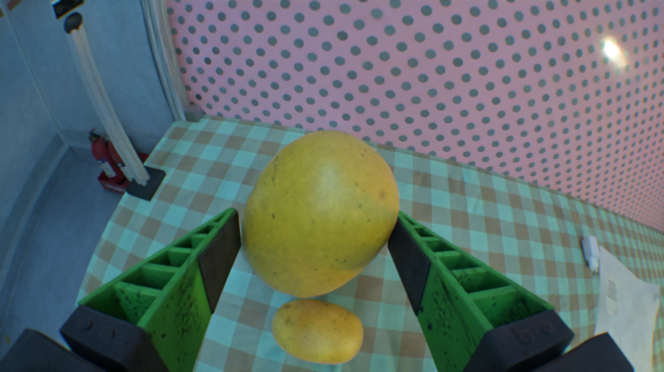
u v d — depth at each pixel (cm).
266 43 36.4
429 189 43.2
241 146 45.8
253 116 49.0
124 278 6.0
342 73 38.7
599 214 43.4
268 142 46.7
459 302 6.3
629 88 21.5
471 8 25.9
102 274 28.9
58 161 134.7
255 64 39.7
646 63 15.9
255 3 31.1
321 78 40.1
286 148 11.4
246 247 12.7
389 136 46.8
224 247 10.5
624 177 35.4
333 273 11.0
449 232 38.6
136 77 93.1
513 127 38.4
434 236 10.2
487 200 42.9
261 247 11.5
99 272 28.9
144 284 6.8
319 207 9.8
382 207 10.3
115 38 75.0
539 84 30.7
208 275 8.5
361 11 30.3
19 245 88.2
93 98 23.3
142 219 35.5
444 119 41.2
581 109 30.2
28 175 99.5
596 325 27.1
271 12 32.1
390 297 32.4
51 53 73.2
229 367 25.3
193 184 40.2
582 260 35.9
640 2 10.1
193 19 33.4
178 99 44.4
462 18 27.5
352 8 30.1
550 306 5.1
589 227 40.9
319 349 23.3
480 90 35.2
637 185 34.7
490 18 26.0
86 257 110.3
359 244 10.2
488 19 26.2
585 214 43.0
